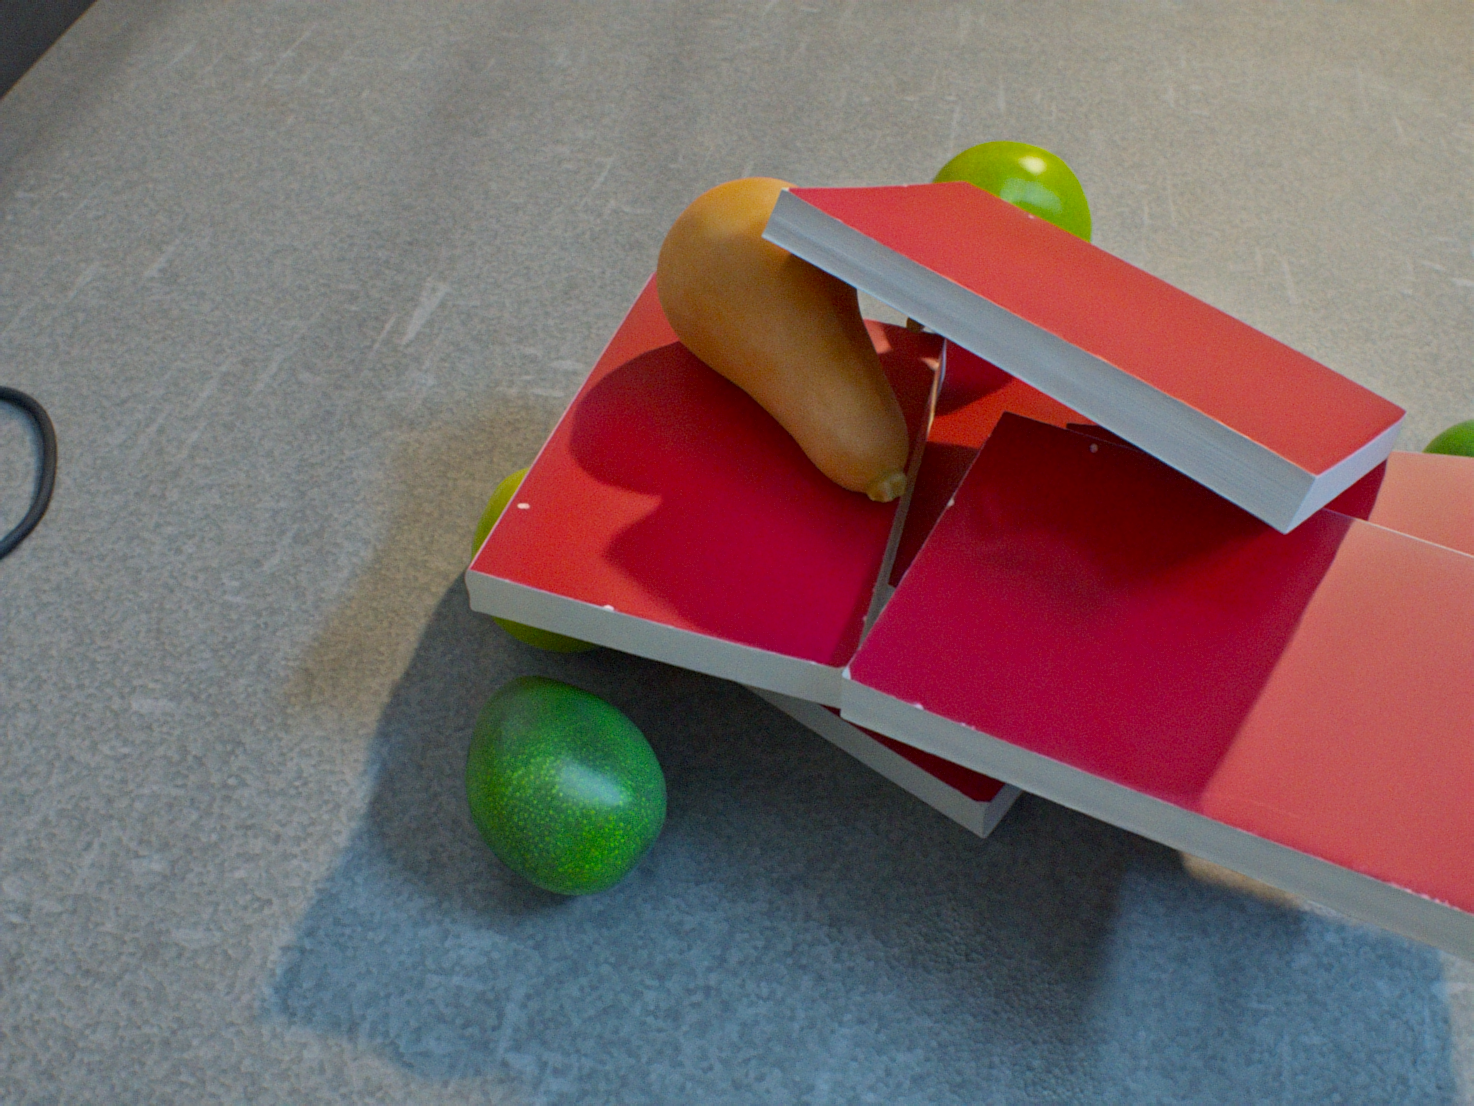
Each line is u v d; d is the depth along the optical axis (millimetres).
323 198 690
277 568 512
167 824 432
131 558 513
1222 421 341
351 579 509
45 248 659
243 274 643
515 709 404
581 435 443
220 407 575
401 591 506
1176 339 397
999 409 492
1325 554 375
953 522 400
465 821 438
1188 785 334
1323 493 348
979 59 818
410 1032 387
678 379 471
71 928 404
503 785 388
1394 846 315
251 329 613
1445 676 344
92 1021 383
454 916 414
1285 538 381
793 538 418
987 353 375
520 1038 388
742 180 443
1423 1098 376
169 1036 382
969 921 418
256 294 632
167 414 571
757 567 407
